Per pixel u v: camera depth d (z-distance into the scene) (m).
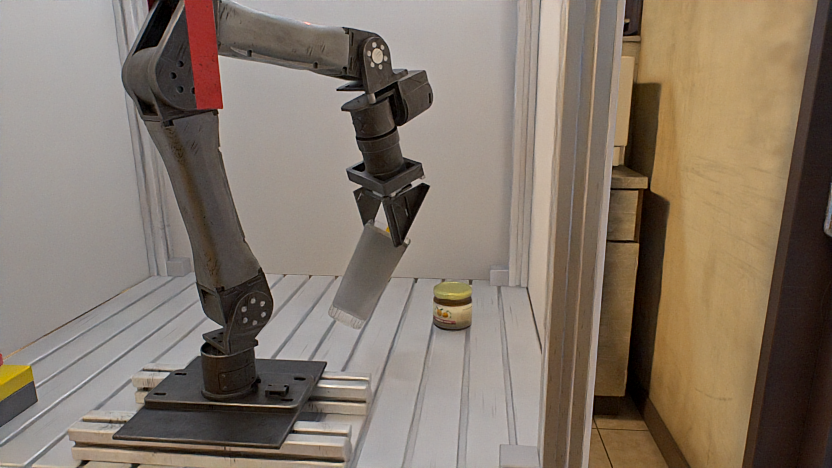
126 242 1.171
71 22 1.004
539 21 1.038
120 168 1.147
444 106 1.134
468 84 1.118
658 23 1.847
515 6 1.072
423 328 0.970
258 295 0.636
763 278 1.173
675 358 1.654
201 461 0.611
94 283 1.076
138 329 0.975
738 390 1.273
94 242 1.074
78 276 1.033
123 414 0.646
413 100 0.771
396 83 0.749
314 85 1.151
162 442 0.592
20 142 0.898
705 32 1.479
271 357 0.872
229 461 0.607
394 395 0.757
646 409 1.874
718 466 1.368
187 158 0.562
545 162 0.900
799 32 1.060
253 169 1.210
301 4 1.113
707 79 1.462
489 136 1.139
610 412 1.933
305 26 0.636
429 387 0.777
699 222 1.497
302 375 0.699
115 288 1.139
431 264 1.222
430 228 1.202
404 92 0.760
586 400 0.532
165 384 0.680
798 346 1.125
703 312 1.464
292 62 0.639
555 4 0.818
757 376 1.182
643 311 1.956
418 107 0.783
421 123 1.147
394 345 0.933
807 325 1.112
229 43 0.571
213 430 0.604
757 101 1.208
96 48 1.070
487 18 1.083
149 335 0.958
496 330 0.960
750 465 1.207
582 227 0.491
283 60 0.631
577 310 0.510
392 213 0.784
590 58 0.462
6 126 0.871
